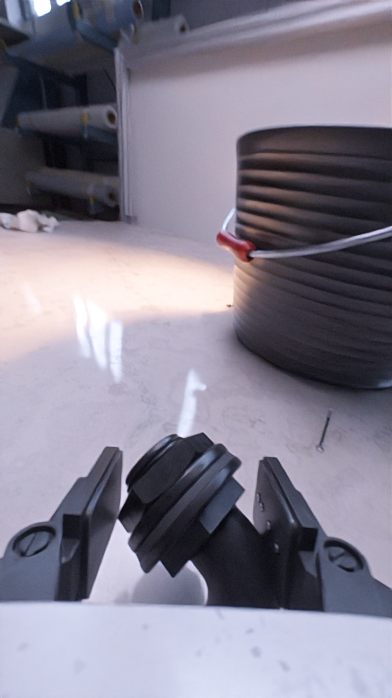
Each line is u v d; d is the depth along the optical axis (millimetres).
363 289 229
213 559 92
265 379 306
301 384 307
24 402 233
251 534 98
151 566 88
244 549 93
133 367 295
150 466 104
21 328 337
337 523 176
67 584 70
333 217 212
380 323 242
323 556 70
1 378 255
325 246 207
